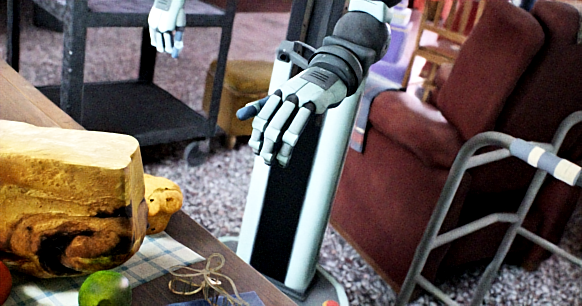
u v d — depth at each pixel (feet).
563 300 7.216
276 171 4.626
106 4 6.780
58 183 1.834
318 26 4.136
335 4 4.039
